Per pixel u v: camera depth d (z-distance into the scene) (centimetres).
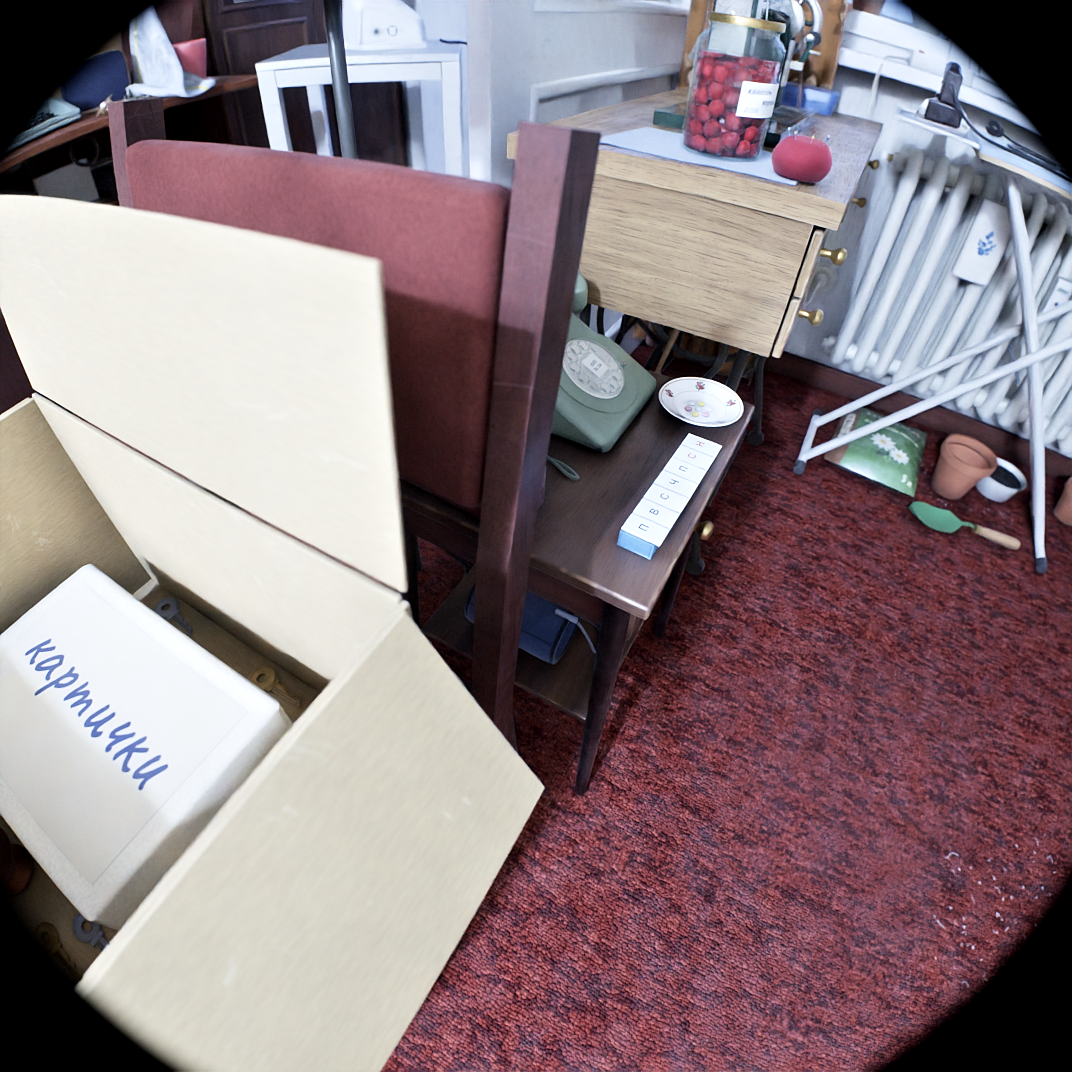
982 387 133.7
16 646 38.2
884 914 73.5
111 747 33.8
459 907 27.1
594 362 62.2
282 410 22.6
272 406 22.8
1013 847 78.7
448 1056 62.1
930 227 127.5
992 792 85.4
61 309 27.9
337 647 35.3
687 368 172.2
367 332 17.9
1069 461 139.9
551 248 24.0
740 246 60.2
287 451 24.1
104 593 42.0
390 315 29.2
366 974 22.8
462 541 60.5
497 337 27.5
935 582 117.0
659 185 60.0
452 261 25.7
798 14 80.5
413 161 188.8
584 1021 65.4
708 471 59.5
